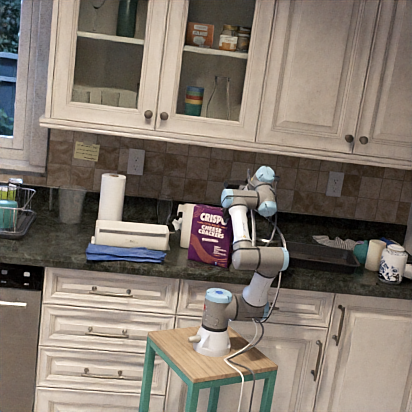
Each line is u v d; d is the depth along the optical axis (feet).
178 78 8.540
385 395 8.913
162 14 8.322
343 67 8.708
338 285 8.361
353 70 8.710
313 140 8.902
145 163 9.873
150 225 8.906
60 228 9.041
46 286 8.097
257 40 8.500
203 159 9.940
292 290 8.419
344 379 8.795
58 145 9.687
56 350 8.318
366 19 8.571
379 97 8.849
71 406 8.553
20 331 8.199
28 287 8.062
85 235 8.885
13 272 7.998
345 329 8.628
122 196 9.215
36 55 9.380
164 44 8.412
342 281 8.435
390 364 8.803
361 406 8.920
